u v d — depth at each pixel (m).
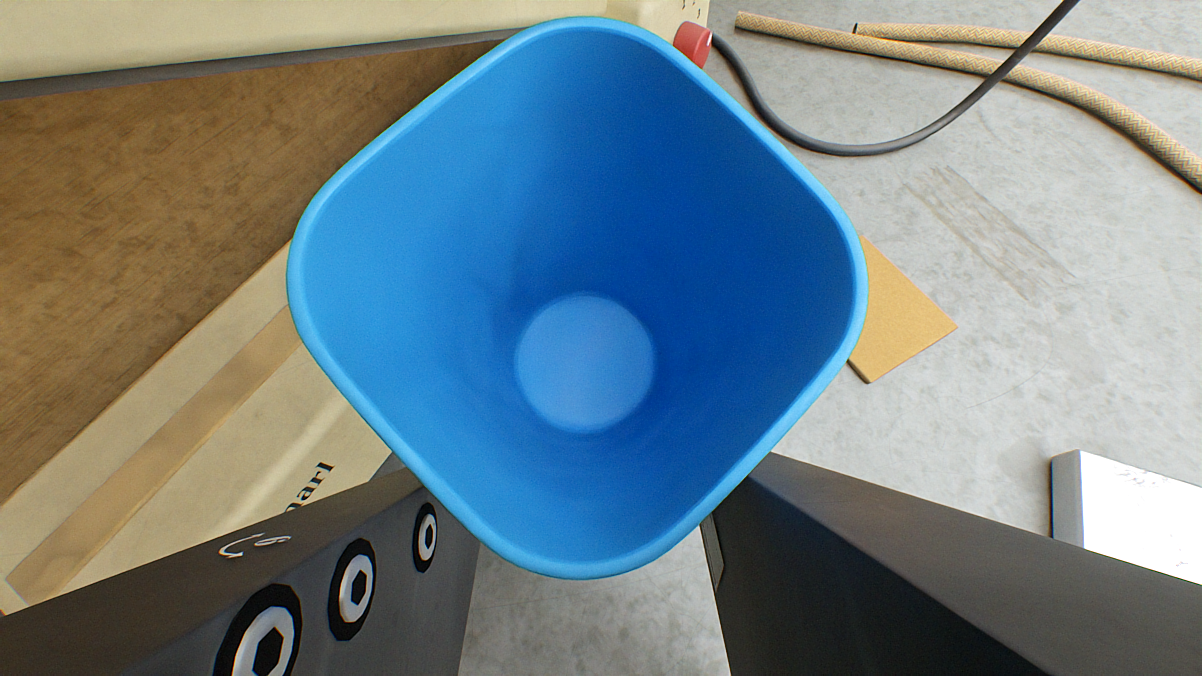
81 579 0.153
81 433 0.175
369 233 0.070
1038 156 0.300
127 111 0.187
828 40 0.349
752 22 0.360
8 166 0.167
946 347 0.244
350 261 0.069
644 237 0.114
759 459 0.059
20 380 0.196
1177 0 0.365
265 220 0.253
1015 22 0.360
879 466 0.219
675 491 0.066
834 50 0.354
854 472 0.218
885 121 0.319
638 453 0.102
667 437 0.096
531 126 0.081
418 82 0.295
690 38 0.273
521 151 0.085
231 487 0.164
